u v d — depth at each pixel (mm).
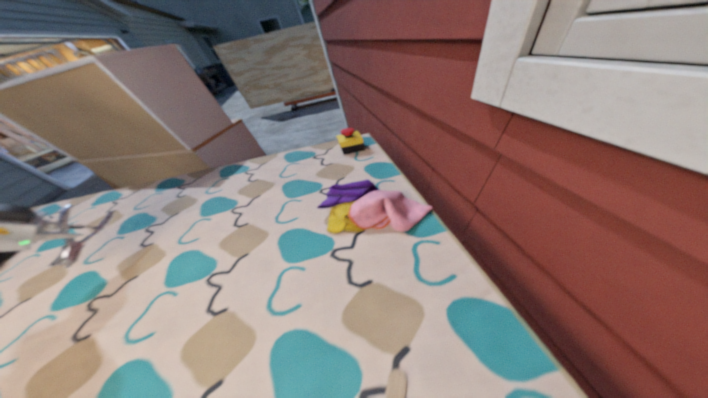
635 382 246
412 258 347
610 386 275
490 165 351
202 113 894
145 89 704
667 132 138
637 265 204
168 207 625
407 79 514
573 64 173
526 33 201
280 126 3617
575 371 339
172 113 782
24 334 375
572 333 307
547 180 266
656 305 198
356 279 337
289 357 271
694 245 156
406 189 485
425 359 245
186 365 287
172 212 599
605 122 167
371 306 301
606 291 235
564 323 316
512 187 320
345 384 241
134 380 285
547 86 198
